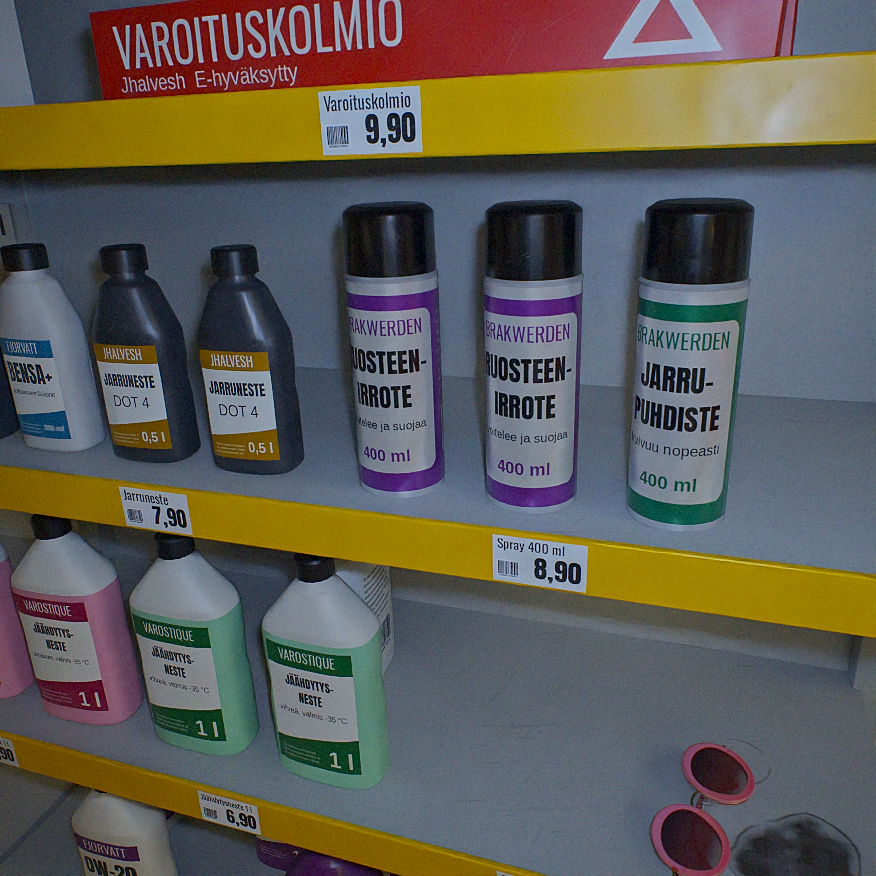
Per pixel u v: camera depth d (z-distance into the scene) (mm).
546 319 483
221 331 572
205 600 683
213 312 570
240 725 730
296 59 469
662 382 472
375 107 434
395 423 542
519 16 415
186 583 682
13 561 1112
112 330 605
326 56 462
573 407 517
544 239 467
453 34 431
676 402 472
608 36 403
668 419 477
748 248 448
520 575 510
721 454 486
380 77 454
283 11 462
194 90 502
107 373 622
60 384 648
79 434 665
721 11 381
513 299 482
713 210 431
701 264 441
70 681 767
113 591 751
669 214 441
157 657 713
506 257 477
